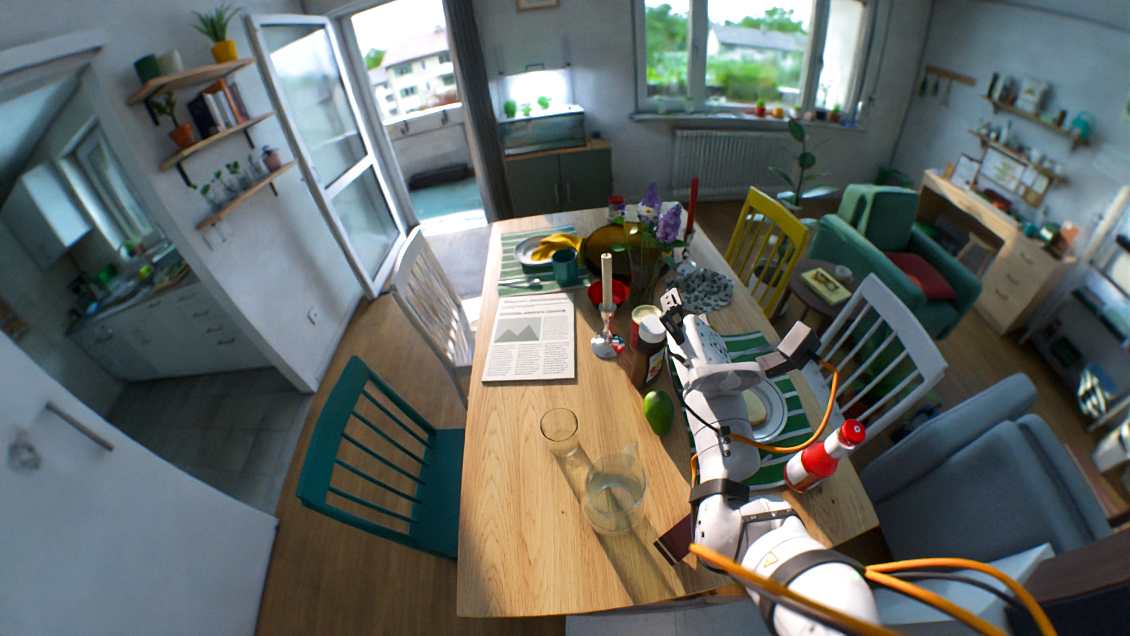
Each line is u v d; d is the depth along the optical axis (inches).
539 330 36.58
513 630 35.75
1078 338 36.21
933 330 50.31
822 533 18.44
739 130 96.00
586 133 98.77
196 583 25.12
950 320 46.60
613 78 86.65
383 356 76.57
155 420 63.77
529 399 30.59
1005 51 37.99
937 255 50.76
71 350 52.37
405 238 117.93
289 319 63.77
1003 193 57.05
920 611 15.55
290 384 72.11
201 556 27.97
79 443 15.51
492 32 74.22
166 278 52.72
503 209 111.72
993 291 56.48
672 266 29.35
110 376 69.02
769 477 22.44
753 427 25.55
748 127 98.23
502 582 19.37
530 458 26.37
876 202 52.15
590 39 77.99
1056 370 41.94
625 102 92.18
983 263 62.13
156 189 30.05
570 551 20.76
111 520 16.72
